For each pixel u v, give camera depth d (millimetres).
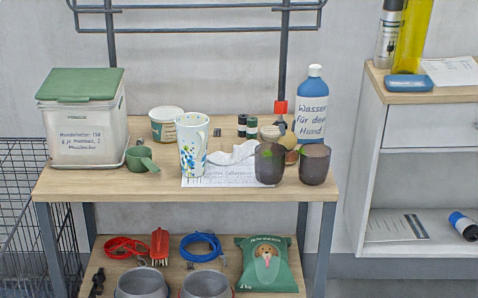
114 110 1552
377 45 1721
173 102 1906
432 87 1588
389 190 2062
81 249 2259
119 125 1614
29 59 1841
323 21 1750
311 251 2232
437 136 1656
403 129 1646
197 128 1494
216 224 2174
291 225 2167
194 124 1570
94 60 1836
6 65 1855
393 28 1672
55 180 1597
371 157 1712
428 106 1607
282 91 1757
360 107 1857
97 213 2161
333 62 1818
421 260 2242
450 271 2268
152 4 1736
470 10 1727
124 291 1916
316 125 1697
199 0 1726
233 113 1921
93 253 2094
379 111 1631
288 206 2120
